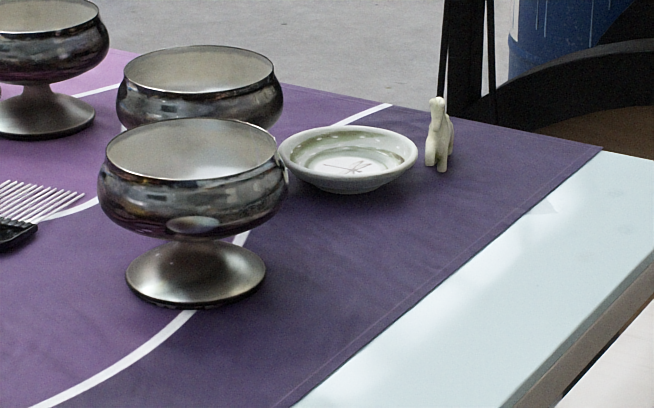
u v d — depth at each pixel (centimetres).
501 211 105.5
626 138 243.8
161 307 92.8
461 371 86.1
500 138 117.7
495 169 112.2
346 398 83.5
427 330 90.4
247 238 101.6
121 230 102.8
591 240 101.5
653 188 109.3
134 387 84.3
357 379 85.3
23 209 105.0
